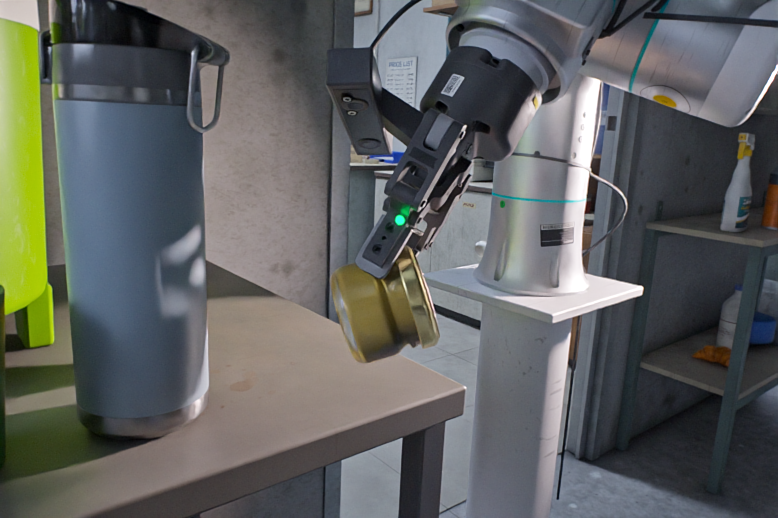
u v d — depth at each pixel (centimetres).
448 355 269.3
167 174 33.8
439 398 45.2
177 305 35.8
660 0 46.7
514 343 81.8
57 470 33.8
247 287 71.5
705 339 214.3
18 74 42.3
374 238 38.0
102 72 31.3
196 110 35.1
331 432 39.3
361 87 38.6
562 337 82.5
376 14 409.0
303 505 119.3
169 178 33.9
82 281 34.3
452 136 36.2
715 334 220.2
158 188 33.6
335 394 44.6
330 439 39.3
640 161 172.2
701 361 193.2
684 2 46.4
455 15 42.3
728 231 169.5
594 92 76.2
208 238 95.8
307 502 119.8
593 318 179.3
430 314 38.2
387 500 164.1
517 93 40.3
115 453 35.7
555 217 77.5
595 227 177.3
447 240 312.0
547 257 78.4
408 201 36.5
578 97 74.6
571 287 79.1
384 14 405.6
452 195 43.9
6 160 41.9
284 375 47.5
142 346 35.1
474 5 40.8
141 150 32.7
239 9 91.6
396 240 38.1
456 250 307.7
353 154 369.4
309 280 109.5
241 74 93.8
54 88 32.8
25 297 45.4
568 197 77.4
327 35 101.8
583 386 186.5
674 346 205.8
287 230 104.5
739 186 166.8
